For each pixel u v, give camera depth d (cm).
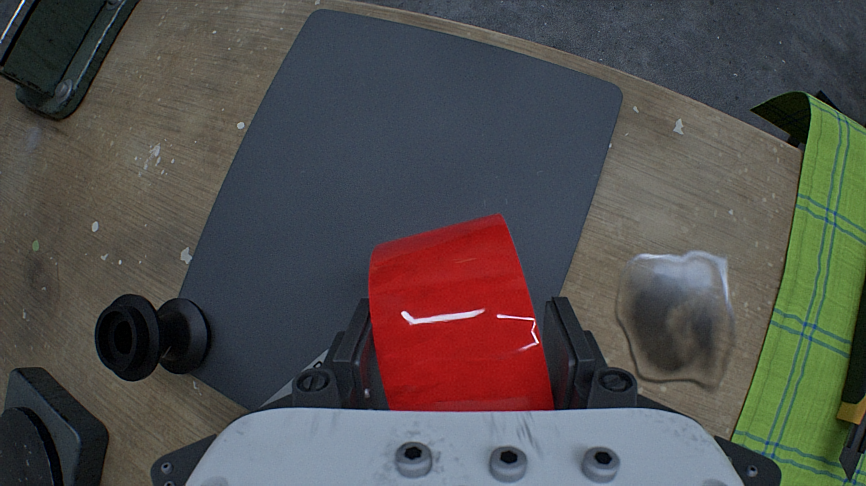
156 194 27.0
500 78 24.2
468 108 24.2
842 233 20.2
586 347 11.3
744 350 20.5
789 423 19.2
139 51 29.7
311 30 26.6
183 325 22.5
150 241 26.6
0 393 27.4
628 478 5.8
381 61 25.4
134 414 25.0
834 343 19.4
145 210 27.0
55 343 26.9
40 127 30.8
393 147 24.4
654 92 23.3
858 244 19.9
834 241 20.2
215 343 24.3
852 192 20.3
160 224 26.6
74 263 27.5
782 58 109.1
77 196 28.5
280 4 28.0
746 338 20.6
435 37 25.2
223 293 24.6
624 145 23.1
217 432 23.9
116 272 26.7
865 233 19.9
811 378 19.4
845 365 19.1
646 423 6.9
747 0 113.4
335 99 25.5
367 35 25.9
